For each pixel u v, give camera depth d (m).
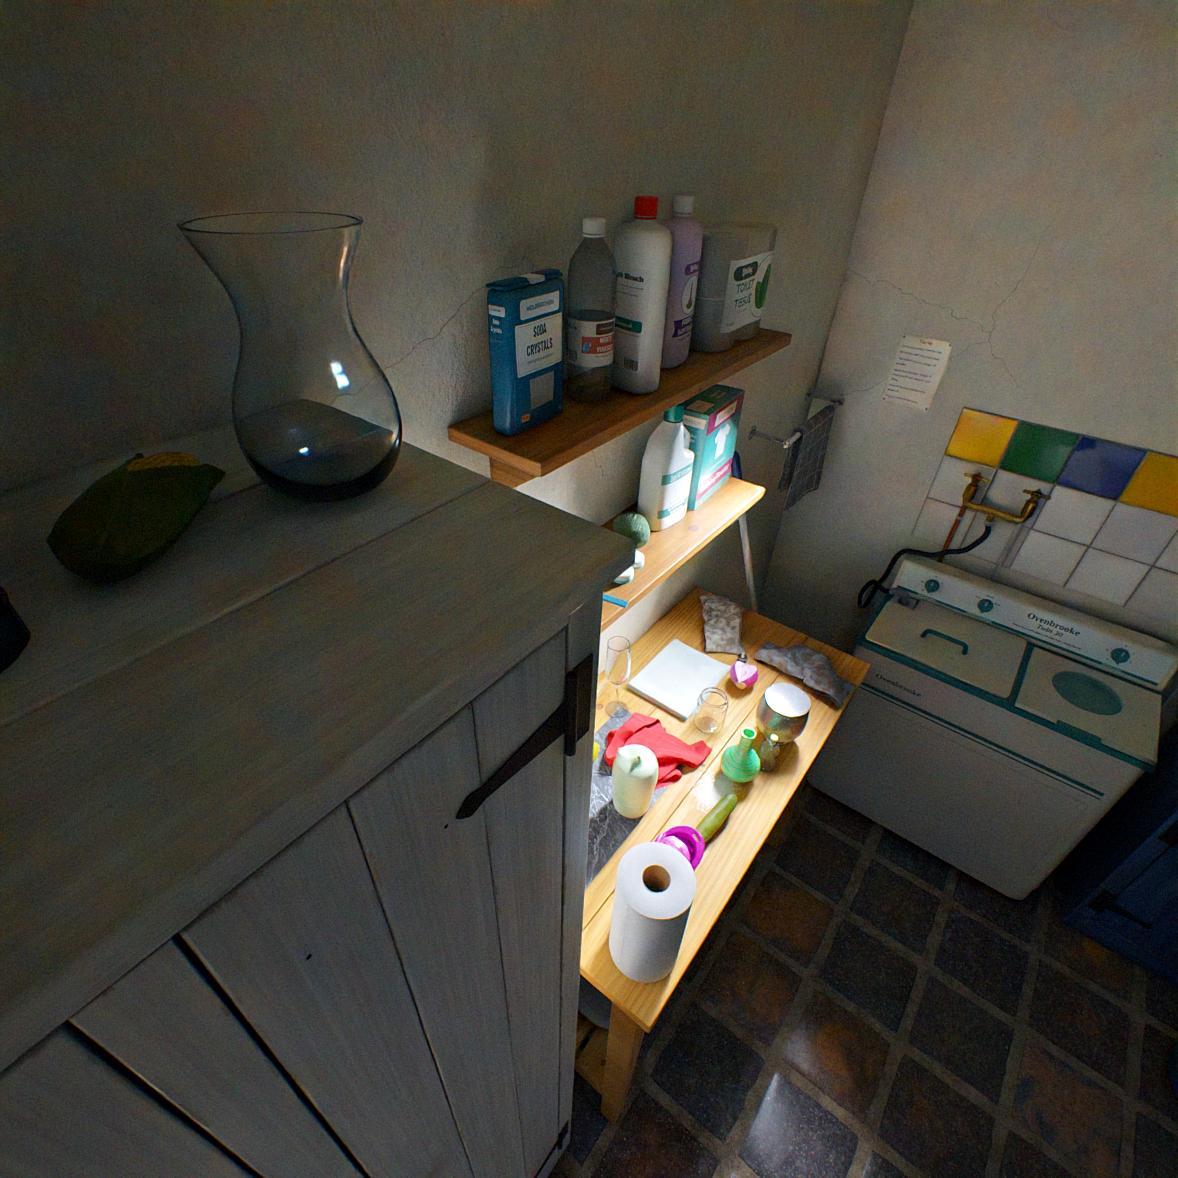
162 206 0.544
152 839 0.284
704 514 1.407
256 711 0.345
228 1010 0.356
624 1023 1.187
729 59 1.076
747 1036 1.757
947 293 1.789
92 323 0.538
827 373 2.096
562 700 0.536
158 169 0.532
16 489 0.532
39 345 0.516
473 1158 0.902
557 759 0.577
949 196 1.687
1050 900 2.081
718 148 1.154
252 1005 0.370
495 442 0.861
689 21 0.963
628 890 0.970
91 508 0.399
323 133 0.621
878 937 1.976
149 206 0.537
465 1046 0.688
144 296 0.559
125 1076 0.317
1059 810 1.791
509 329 0.786
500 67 0.744
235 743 0.327
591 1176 1.520
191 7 0.508
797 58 1.243
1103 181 1.496
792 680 1.659
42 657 0.374
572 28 0.802
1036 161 1.552
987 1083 1.681
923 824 2.117
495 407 0.857
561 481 1.180
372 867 0.411
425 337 0.812
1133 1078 1.699
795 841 2.229
